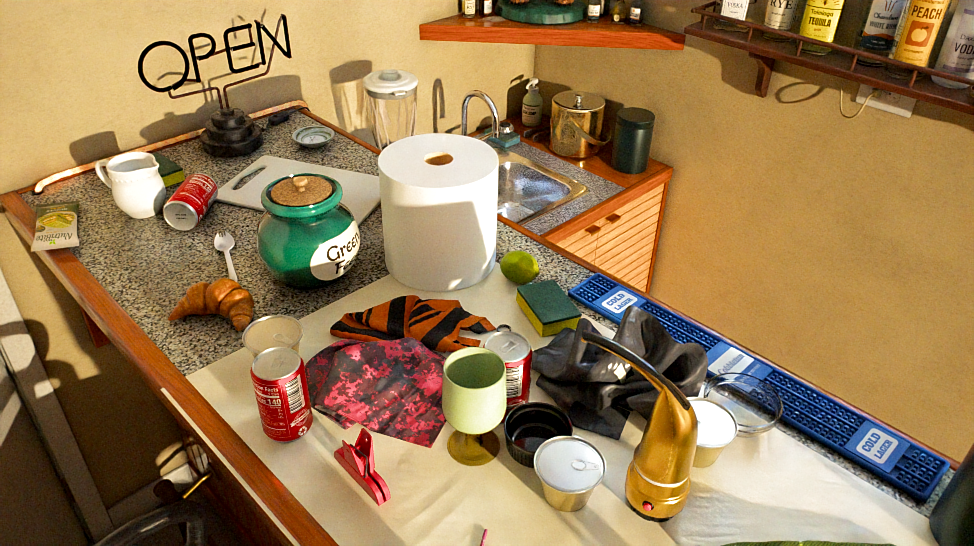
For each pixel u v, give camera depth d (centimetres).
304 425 100.0
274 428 98.3
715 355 114.6
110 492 204.5
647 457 86.0
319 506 92.2
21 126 150.1
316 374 110.8
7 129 148.6
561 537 89.1
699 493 94.6
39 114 151.5
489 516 91.3
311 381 109.5
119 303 124.6
